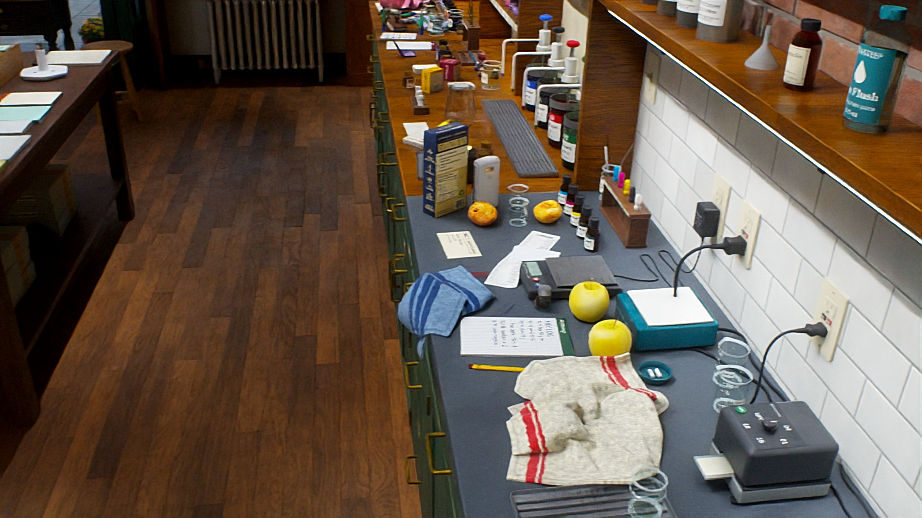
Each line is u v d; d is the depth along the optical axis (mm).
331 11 6134
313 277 3589
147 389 2868
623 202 1931
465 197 2075
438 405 1642
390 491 2471
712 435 1338
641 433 1292
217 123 5301
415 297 1637
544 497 1196
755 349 1547
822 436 1186
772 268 1472
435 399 1699
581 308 1600
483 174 2021
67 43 5514
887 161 965
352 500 2435
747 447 1167
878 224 1166
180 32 6058
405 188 2183
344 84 6122
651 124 2033
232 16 5922
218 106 5604
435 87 2933
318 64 6099
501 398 1410
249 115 5453
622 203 1926
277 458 2583
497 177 2053
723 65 1325
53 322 3220
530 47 2847
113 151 3862
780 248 1442
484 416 1367
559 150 2462
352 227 4029
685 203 1847
